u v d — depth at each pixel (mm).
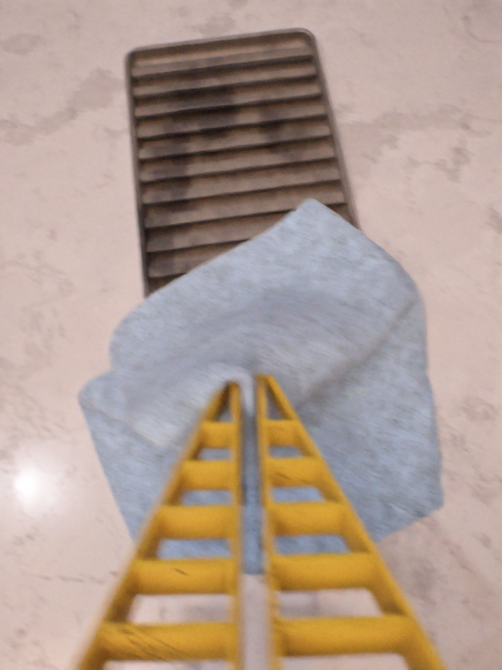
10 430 257
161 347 242
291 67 314
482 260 280
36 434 257
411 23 327
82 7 335
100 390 241
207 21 329
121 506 243
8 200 294
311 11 331
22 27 331
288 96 297
